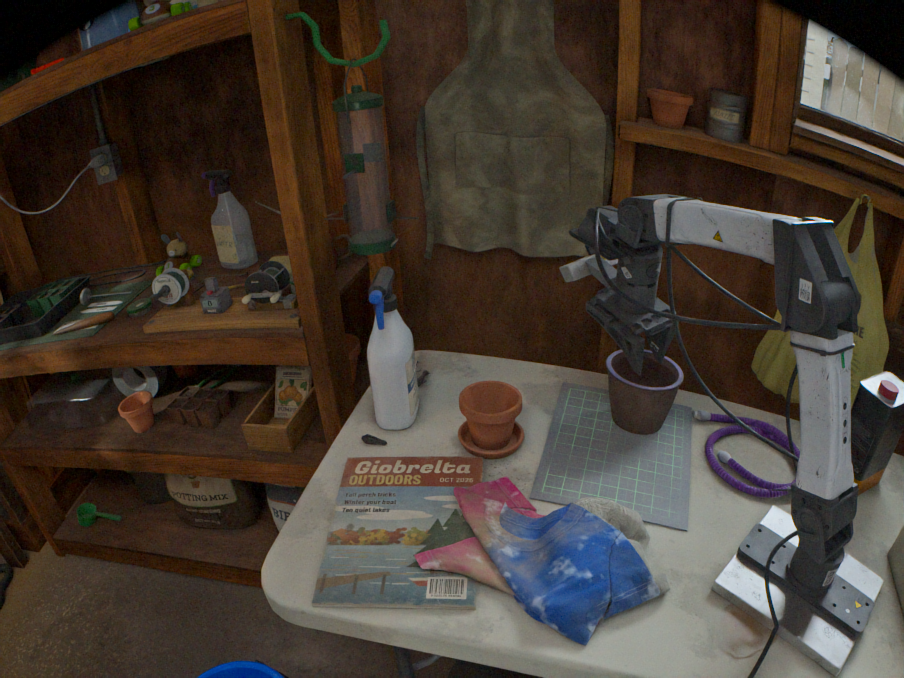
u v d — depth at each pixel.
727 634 0.784
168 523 1.838
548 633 0.795
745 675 0.753
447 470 0.940
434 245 1.347
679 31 0.728
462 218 1.222
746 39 0.690
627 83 0.824
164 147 1.167
